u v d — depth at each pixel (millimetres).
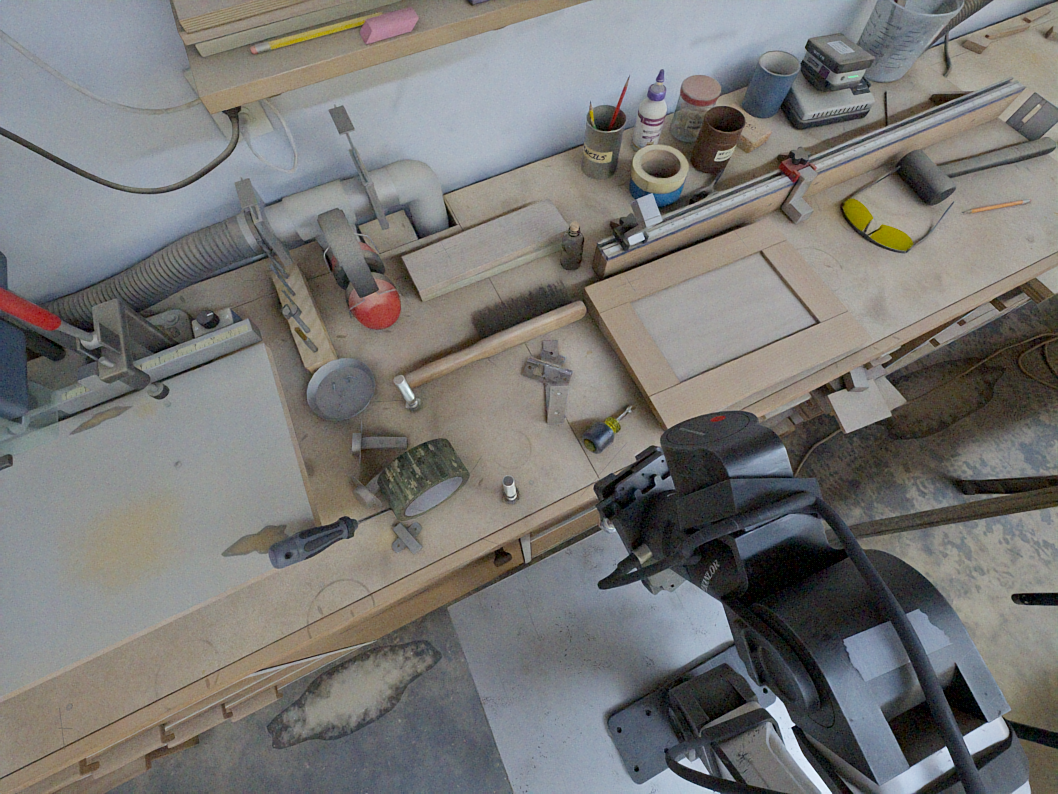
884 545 1502
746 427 267
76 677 621
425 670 1375
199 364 759
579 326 834
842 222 924
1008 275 868
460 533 690
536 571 649
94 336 570
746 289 824
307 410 774
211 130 720
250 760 1292
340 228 680
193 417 691
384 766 1283
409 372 800
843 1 1067
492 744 1300
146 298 792
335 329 838
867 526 1316
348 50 489
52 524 630
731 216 879
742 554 247
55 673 567
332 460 738
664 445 283
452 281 843
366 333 833
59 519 633
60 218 729
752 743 414
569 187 972
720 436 267
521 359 808
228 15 464
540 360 794
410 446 746
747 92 1038
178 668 624
